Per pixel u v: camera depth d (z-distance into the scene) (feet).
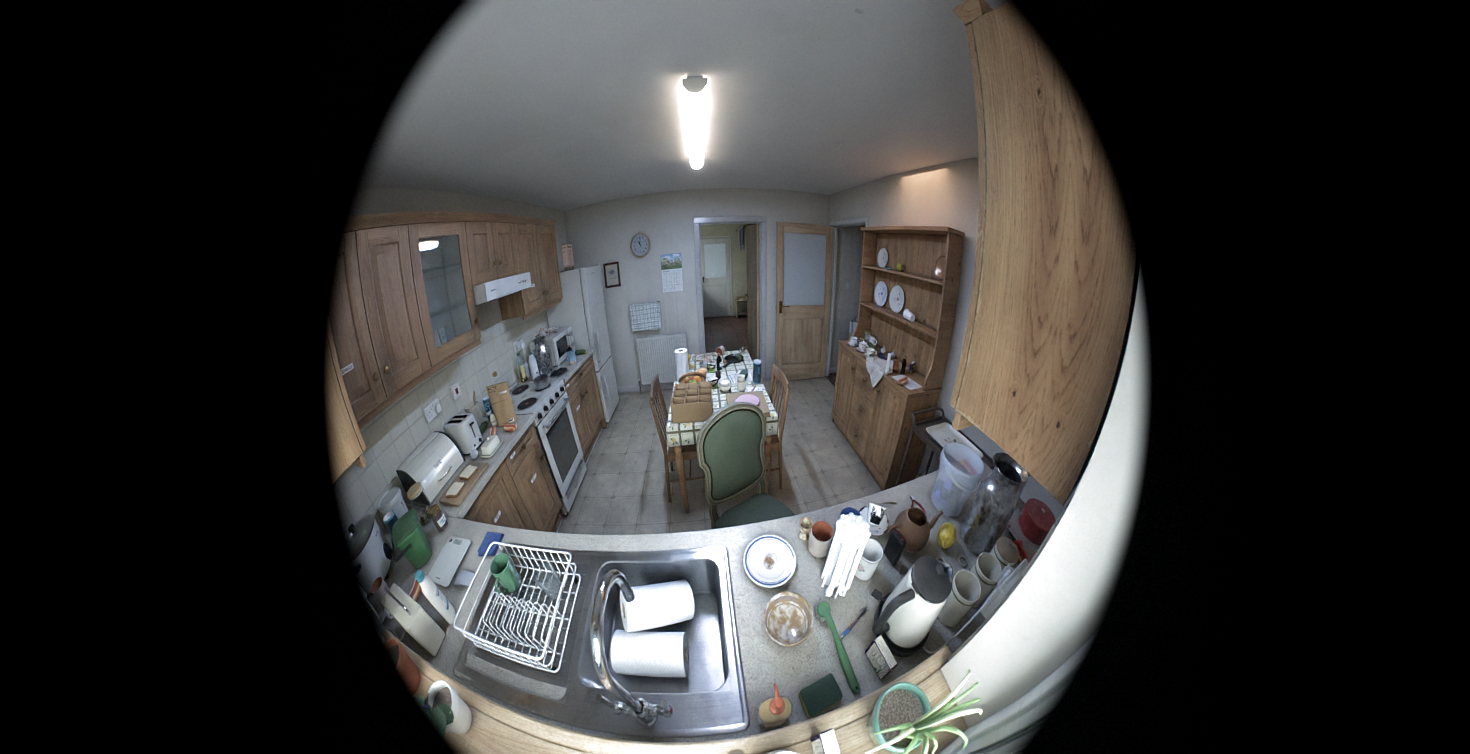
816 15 1.664
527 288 6.155
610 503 7.030
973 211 4.164
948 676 0.946
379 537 1.221
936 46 1.499
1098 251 0.386
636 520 6.596
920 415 6.116
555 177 5.578
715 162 7.119
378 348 1.593
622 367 12.606
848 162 6.467
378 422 1.852
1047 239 0.660
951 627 1.583
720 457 4.754
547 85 2.134
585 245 10.365
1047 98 0.382
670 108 3.754
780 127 4.757
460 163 2.638
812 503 7.029
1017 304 0.924
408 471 2.224
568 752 0.706
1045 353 0.771
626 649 1.865
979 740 0.441
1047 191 0.586
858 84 2.808
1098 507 0.338
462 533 2.282
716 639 2.332
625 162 6.041
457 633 1.256
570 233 10.028
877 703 0.863
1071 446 0.608
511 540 2.458
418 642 0.841
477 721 0.570
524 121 2.655
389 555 1.314
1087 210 0.393
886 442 6.765
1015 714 0.338
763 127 4.795
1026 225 0.769
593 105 3.052
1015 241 0.864
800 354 13.330
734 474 4.993
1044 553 0.563
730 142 5.634
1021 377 0.936
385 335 1.734
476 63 1.096
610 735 1.120
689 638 2.329
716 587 2.709
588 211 9.874
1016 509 2.381
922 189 5.650
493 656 1.285
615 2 1.307
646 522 6.564
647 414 11.279
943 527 2.366
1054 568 0.491
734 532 2.936
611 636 2.225
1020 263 0.860
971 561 2.067
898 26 1.472
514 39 1.151
